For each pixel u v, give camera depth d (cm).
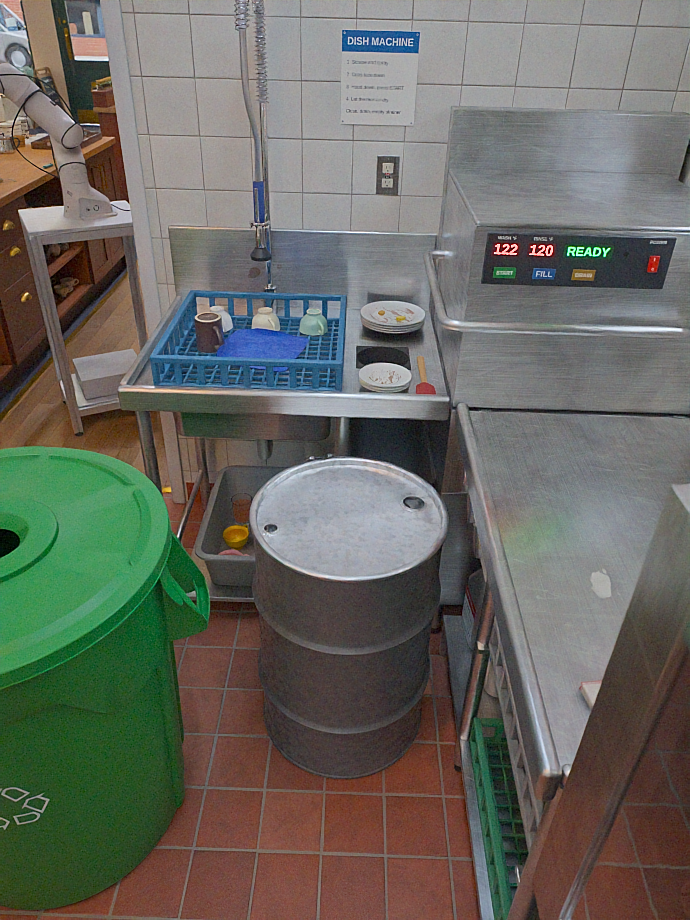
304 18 190.2
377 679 164.4
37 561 127.8
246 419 190.9
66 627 114.9
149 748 150.1
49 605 119.1
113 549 131.5
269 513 164.5
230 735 195.1
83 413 320.8
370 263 225.5
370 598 148.2
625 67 194.6
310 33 192.1
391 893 161.1
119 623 120.0
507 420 173.4
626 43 191.4
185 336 207.4
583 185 184.9
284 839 171.1
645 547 133.5
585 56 193.4
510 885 147.6
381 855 168.5
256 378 187.3
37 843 139.3
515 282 158.1
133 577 125.3
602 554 131.5
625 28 189.5
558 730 99.2
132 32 193.1
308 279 229.0
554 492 148.1
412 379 191.3
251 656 218.5
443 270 206.0
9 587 122.5
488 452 160.8
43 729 122.2
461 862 167.5
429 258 197.8
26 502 140.8
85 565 127.6
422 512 166.1
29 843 138.6
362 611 150.1
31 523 135.3
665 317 162.7
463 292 166.5
